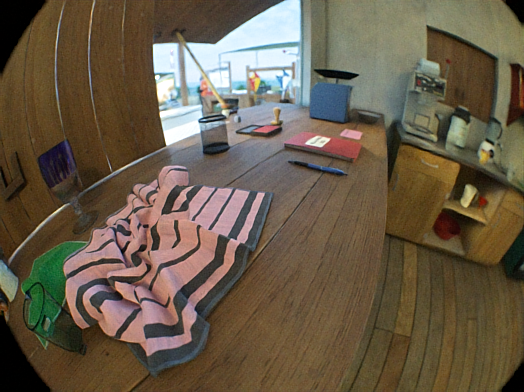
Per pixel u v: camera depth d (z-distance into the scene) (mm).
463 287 833
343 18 1095
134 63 359
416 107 1073
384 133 768
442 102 1086
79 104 259
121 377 68
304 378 103
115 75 324
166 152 553
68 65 168
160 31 822
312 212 295
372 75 1291
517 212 520
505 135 676
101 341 92
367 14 962
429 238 1241
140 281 169
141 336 105
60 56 125
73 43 141
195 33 1090
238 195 328
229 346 130
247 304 170
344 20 1104
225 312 160
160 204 250
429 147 883
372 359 642
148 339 90
